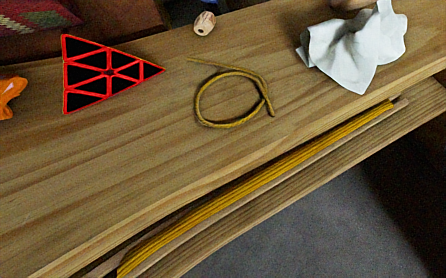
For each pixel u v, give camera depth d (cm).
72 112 35.7
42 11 49.5
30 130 34.5
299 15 50.1
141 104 36.3
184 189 29.1
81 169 31.0
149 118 34.8
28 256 27.0
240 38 45.5
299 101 36.7
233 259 70.5
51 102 36.9
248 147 32.2
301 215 77.2
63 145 32.9
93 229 27.4
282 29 47.2
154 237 45.1
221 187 51.9
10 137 34.1
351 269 69.0
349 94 37.6
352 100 36.9
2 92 34.5
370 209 78.4
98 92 36.1
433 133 82.7
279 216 77.0
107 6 57.7
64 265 26.6
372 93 37.9
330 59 39.2
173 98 37.0
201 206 47.6
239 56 42.6
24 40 50.3
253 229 74.8
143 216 27.9
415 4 52.8
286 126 34.1
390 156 89.1
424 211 78.2
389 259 70.4
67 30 52.8
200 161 31.0
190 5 146.6
